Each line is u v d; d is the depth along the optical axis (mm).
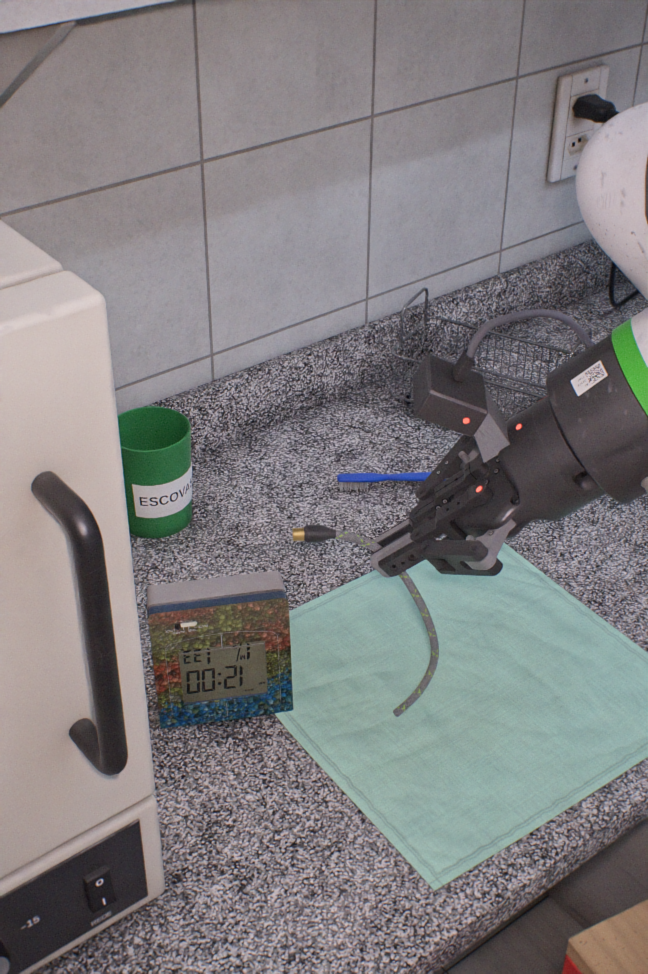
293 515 1222
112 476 649
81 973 821
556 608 1114
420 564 1162
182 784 949
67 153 1065
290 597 1124
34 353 585
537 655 1066
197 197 1169
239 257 1233
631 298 1590
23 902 761
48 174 1063
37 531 635
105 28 1033
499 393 1408
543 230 1505
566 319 847
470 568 845
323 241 1292
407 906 864
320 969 825
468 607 1114
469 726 999
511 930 1893
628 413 776
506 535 839
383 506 1235
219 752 975
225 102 1140
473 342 797
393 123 1277
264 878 882
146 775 780
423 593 1129
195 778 954
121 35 1045
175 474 1157
